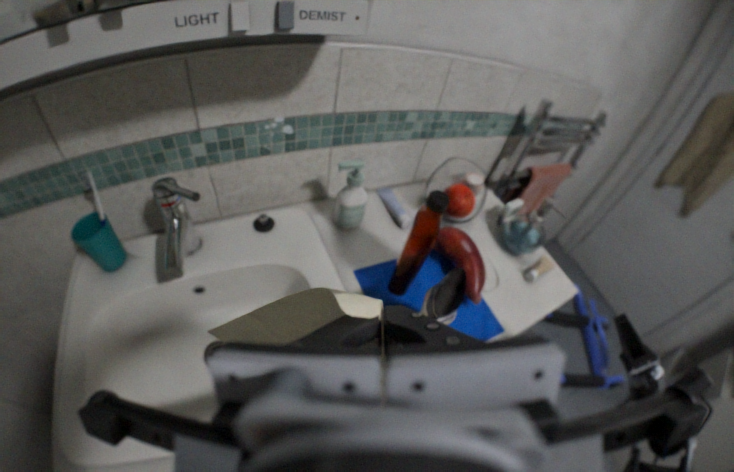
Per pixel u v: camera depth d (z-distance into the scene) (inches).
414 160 27.56
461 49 19.83
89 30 7.07
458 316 19.72
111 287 16.46
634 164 50.48
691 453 6.34
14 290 17.80
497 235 26.20
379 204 26.91
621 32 22.85
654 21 22.55
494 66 21.71
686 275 41.81
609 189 58.33
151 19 7.99
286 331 8.87
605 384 43.42
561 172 34.33
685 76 33.27
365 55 17.54
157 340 19.25
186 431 2.20
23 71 6.54
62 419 10.26
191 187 20.06
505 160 33.84
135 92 13.35
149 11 7.73
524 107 27.29
